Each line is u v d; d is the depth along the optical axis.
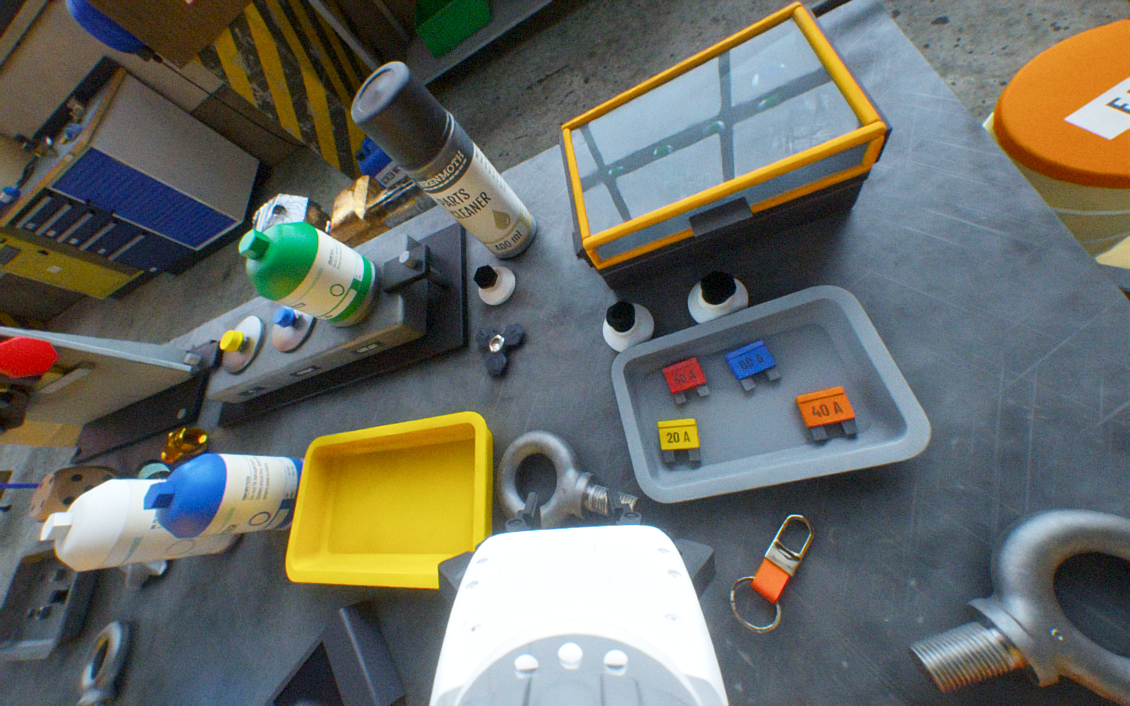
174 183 2.472
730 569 0.262
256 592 0.450
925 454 0.238
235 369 0.520
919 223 0.279
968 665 0.186
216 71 1.827
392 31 2.414
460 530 0.356
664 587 0.140
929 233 0.275
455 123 0.324
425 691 0.325
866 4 0.354
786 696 0.230
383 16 2.337
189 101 2.639
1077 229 0.373
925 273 0.268
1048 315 0.234
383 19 2.351
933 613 0.215
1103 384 0.215
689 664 0.107
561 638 0.100
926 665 0.190
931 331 0.256
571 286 0.396
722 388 0.297
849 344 0.266
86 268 3.310
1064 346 0.227
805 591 0.241
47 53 2.298
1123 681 0.168
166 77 2.490
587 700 0.073
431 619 0.344
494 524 0.347
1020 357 0.233
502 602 0.136
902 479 0.239
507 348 0.401
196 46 1.713
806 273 0.302
